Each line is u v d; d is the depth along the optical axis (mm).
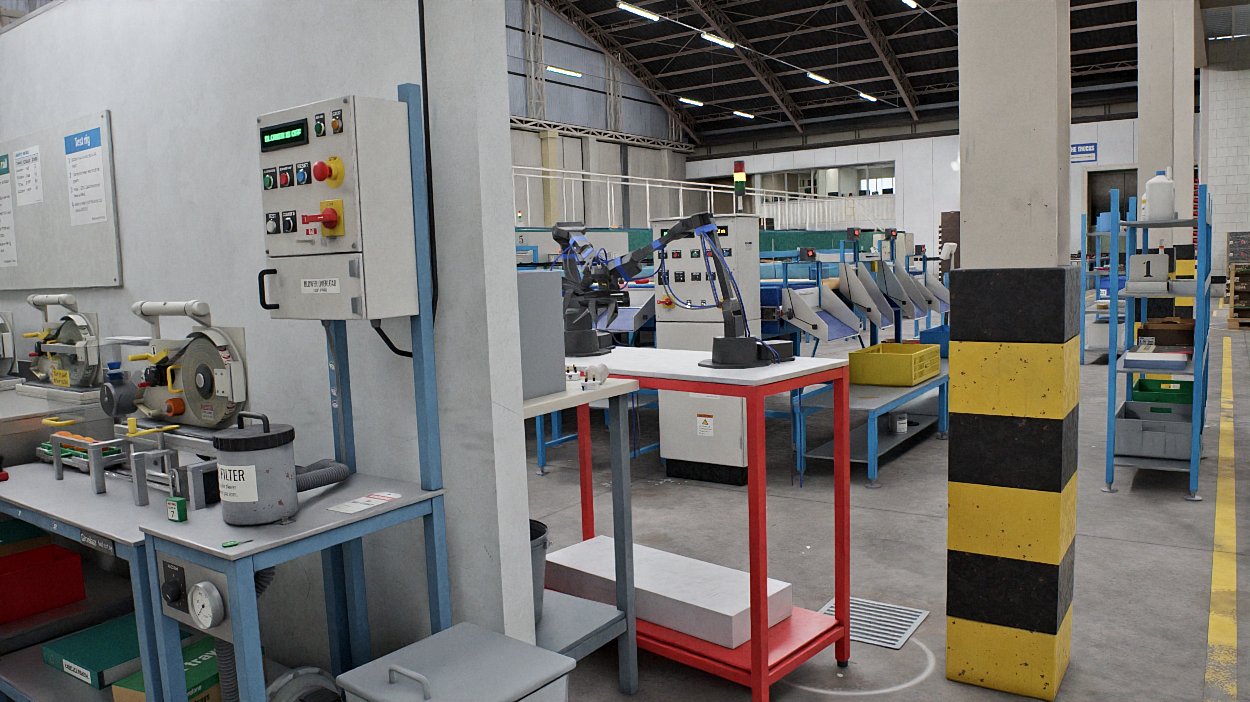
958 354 2438
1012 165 2326
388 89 1976
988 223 2378
